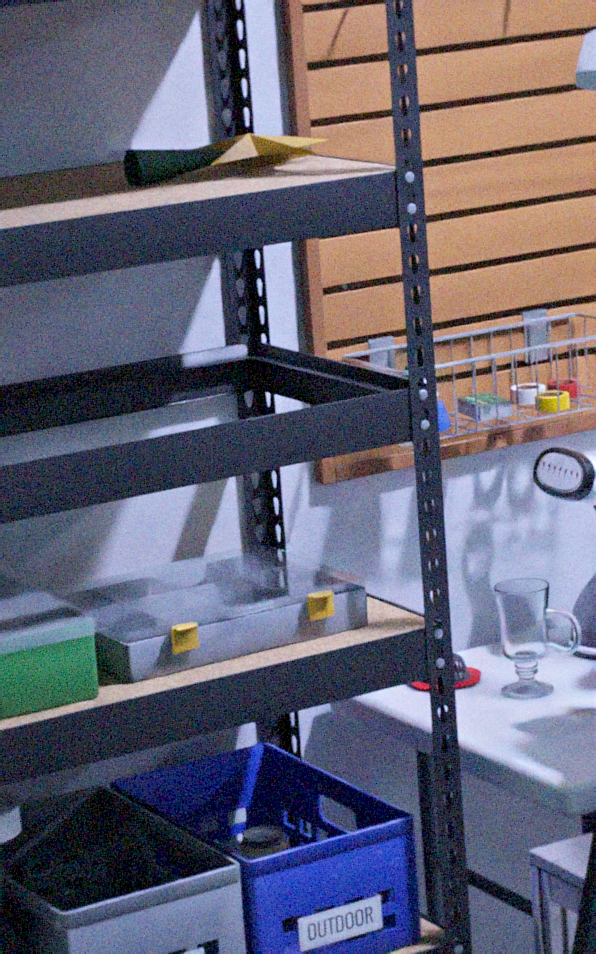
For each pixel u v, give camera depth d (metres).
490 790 4.203
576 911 3.384
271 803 3.948
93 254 3.227
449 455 4.046
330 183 3.370
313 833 3.854
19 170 3.664
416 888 3.630
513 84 4.005
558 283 4.098
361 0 3.876
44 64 3.659
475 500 4.108
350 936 3.587
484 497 4.115
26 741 3.282
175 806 3.880
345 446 3.439
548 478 3.981
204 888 3.467
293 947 3.649
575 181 4.085
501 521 4.137
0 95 3.635
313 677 3.468
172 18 3.741
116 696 3.361
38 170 3.678
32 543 3.757
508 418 4.091
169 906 3.447
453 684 3.573
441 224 3.981
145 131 3.746
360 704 3.922
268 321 3.832
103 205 3.304
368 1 3.882
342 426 3.432
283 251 3.881
